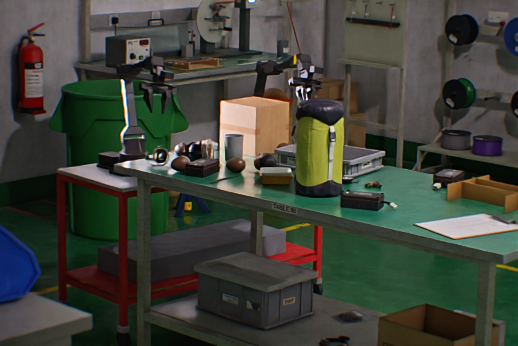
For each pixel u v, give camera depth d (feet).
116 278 18.682
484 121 29.413
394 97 31.001
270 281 17.031
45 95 26.051
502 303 20.395
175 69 25.659
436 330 15.889
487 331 13.932
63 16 26.091
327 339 16.536
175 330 17.155
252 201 15.695
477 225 14.538
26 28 25.457
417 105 30.587
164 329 18.844
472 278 21.689
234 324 17.118
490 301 13.884
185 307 17.752
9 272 5.856
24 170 25.934
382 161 30.805
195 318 17.313
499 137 28.308
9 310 5.752
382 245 23.581
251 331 16.865
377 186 16.285
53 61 26.074
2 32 25.047
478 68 29.338
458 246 13.791
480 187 15.674
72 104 23.090
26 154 25.914
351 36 29.359
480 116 29.467
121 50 25.474
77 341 18.233
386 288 21.050
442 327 15.816
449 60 29.315
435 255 23.012
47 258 22.211
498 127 29.186
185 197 25.438
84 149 23.140
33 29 25.142
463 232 14.228
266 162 16.750
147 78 25.008
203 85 29.293
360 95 31.670
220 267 17.596
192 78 25.602
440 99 30.134
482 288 13.853
